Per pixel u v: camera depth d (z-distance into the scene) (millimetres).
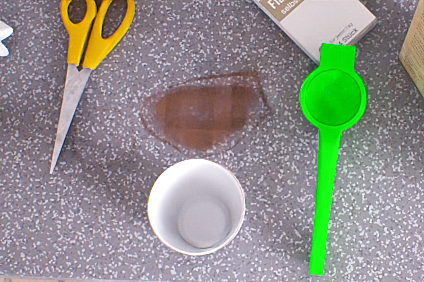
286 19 943
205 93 939
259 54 949
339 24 943
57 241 902
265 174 922
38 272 895
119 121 930
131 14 943
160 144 926
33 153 921
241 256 903
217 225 903
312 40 938
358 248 908
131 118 931
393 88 944
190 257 902
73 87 928
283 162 925
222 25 955
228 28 955
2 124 927
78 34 937
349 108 918
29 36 948
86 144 924
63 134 919
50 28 951
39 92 935
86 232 905
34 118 929
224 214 905
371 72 947
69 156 921
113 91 937
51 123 928
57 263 898
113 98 936
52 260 898
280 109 937
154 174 919
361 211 916
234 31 954
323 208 875
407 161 928
